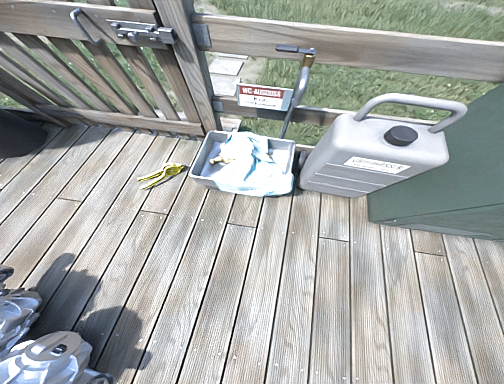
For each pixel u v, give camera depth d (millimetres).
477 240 836
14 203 864
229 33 465
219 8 3069
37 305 598
